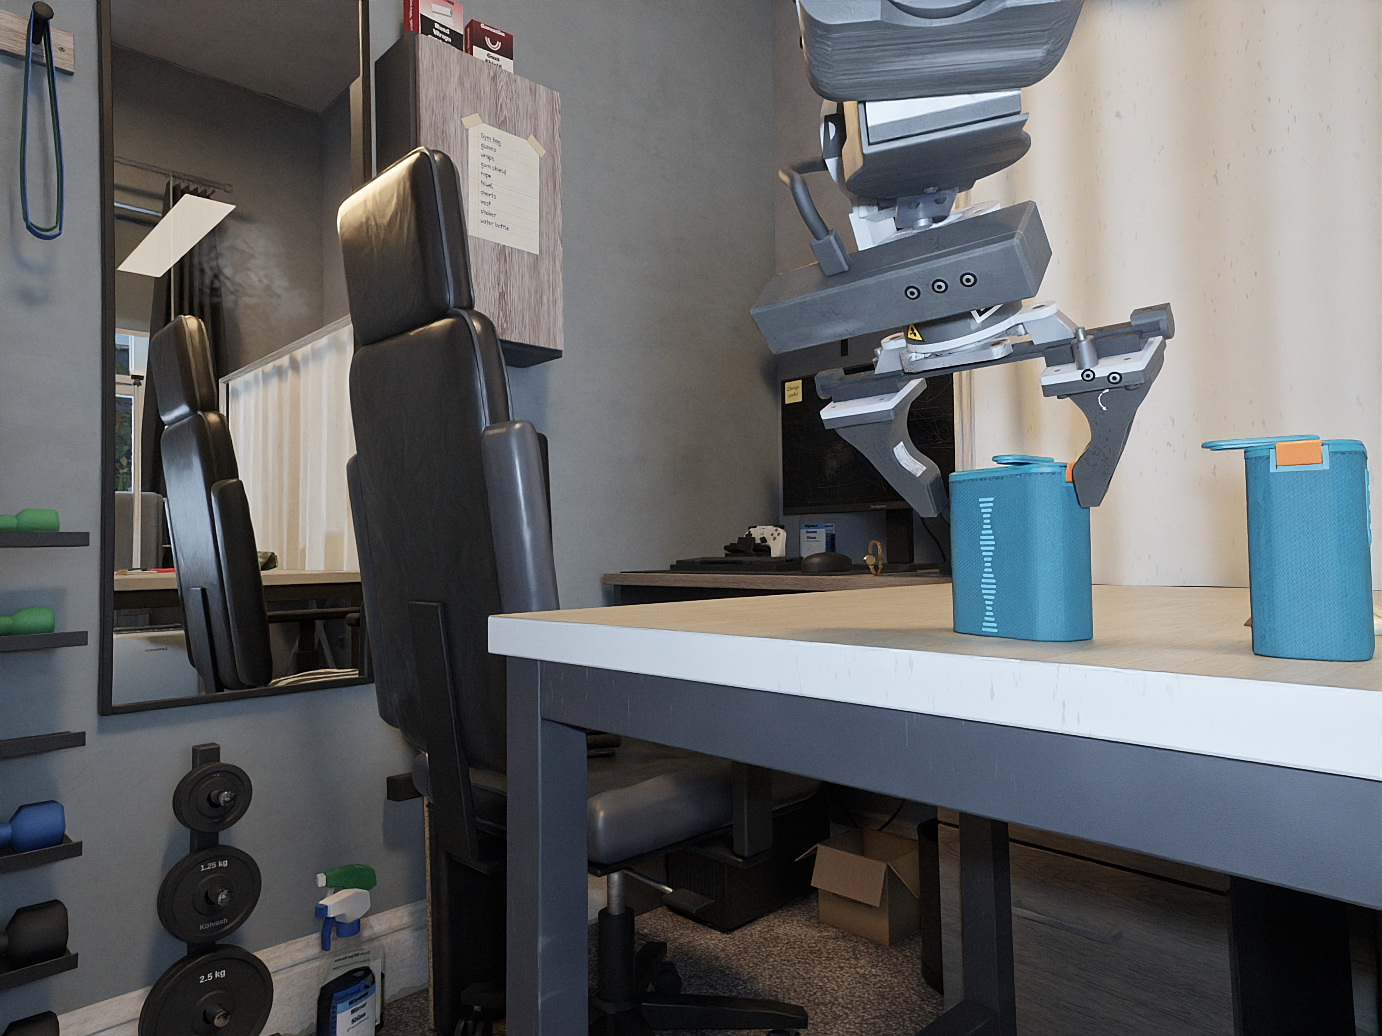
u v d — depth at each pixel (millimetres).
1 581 1254
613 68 2040
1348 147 925
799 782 1275
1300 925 1261
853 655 438
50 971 1152
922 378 486
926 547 2058
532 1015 647
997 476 467
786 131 2389
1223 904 1074
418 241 1038
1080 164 1114
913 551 1950
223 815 1340
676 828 1104
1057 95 1140
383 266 1103
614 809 1049
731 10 2321
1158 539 1039
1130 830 356
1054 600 443
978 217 356
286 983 1471
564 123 1940
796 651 464
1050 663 370
